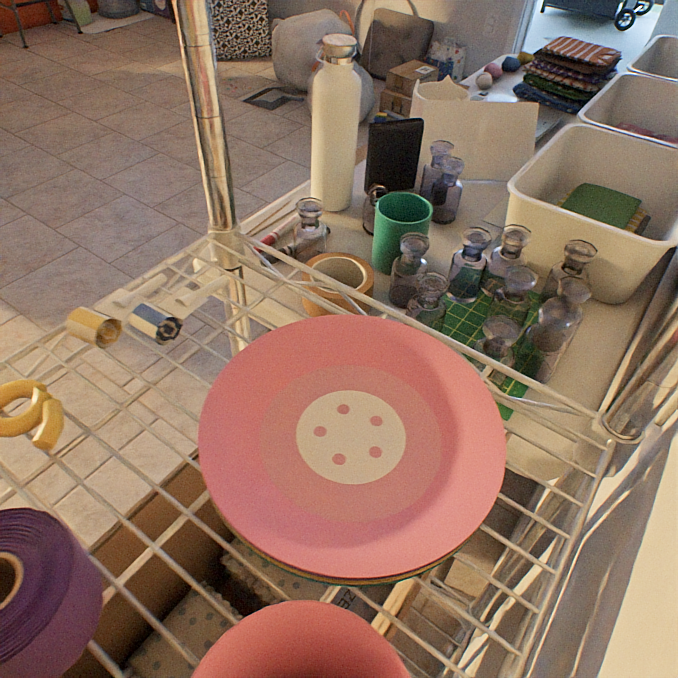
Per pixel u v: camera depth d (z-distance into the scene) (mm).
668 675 171
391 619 265
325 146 827
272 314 739
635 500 332
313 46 2898
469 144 988
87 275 1893
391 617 265
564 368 680
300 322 367
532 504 1256
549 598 275
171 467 1377
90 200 2225
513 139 987
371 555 261
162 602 531
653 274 820
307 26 2886
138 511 423
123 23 3786
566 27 4104
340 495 295
